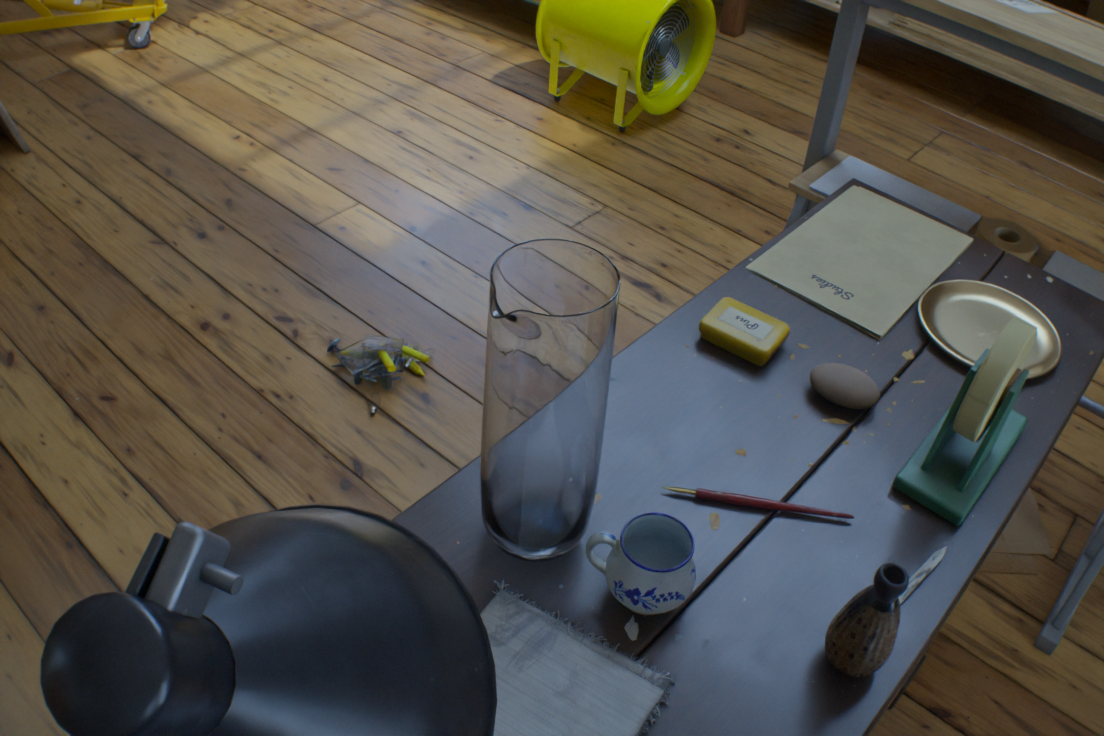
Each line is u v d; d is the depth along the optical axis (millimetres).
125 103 2841
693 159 2740
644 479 848
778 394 941
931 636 737
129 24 3297
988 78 3400
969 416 784
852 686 701
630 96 3021
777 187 2657
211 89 2919
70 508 1671
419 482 1780
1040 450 902
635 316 2183
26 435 1794
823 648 726
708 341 993
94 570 1576
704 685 698
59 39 3191
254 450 1810
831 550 799
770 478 857
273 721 282
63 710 234
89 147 2627
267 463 1788
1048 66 1165
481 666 368
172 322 2074
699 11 2752
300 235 2346
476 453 1843
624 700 679
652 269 2323
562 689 683
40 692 1395
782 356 985
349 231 2369
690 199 2575
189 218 2378
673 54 2804
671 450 876
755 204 2579
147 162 2574
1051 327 1036
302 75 3014
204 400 1901
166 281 2181
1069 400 961
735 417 913
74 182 2484
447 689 339
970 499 828
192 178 2521
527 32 3361
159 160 2585
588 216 2480
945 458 865
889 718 1459
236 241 2314
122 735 233
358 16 3402
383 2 3514
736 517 821
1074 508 1814
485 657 375
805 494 845
